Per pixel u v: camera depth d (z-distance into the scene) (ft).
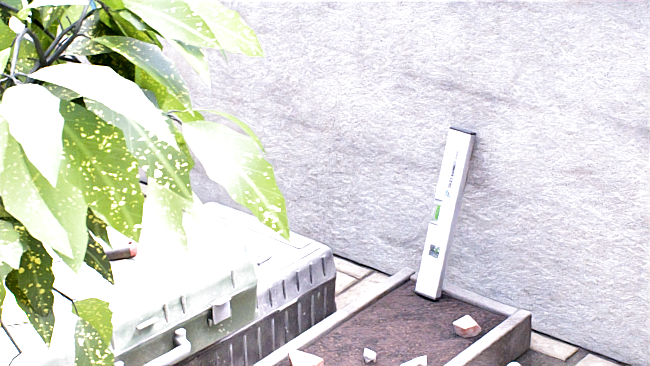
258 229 11.308
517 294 11.046
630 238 10.168
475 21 10.389
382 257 11.873
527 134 10.439
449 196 10.802
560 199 10.451
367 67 11.236
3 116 5.087
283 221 5.985
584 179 10.258
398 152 11.340
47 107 4.789
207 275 9.622
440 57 10.715
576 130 10.139
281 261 10.849
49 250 9.984
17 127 4.719
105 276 6.377
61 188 5.221
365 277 11.898
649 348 10.409
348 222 11.989
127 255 9.816
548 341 10.910
